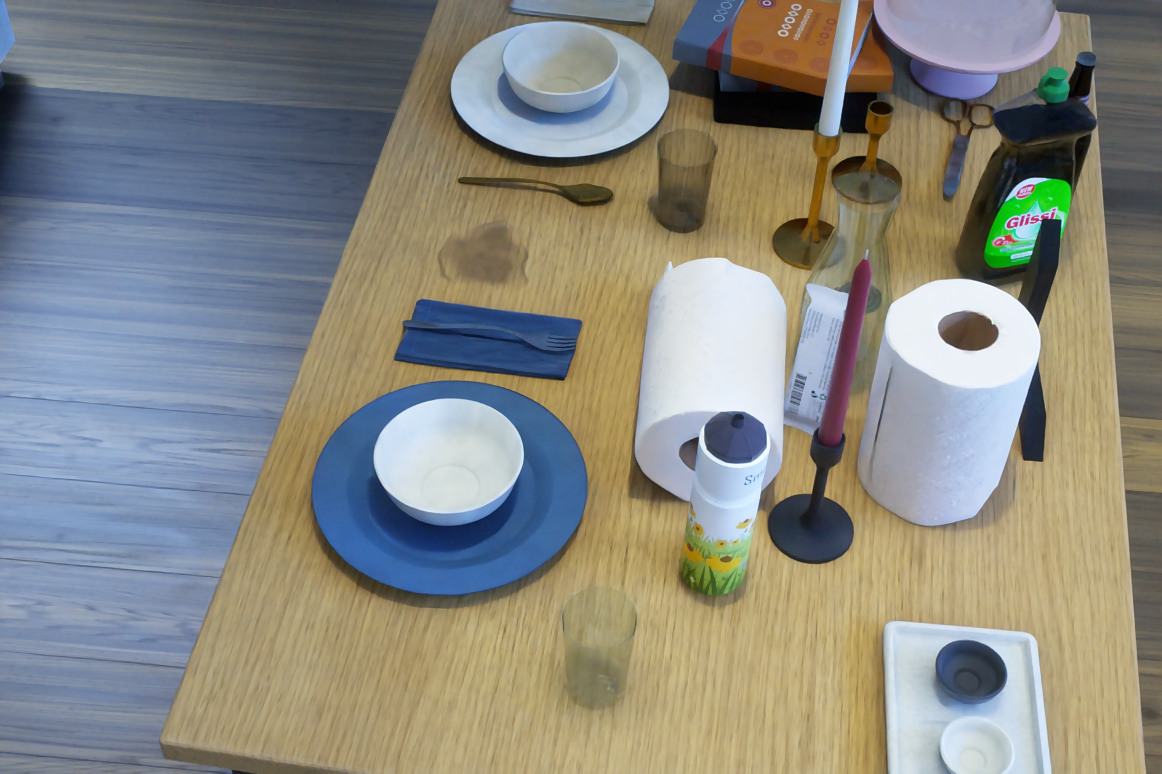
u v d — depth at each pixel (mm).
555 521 1618
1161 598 2523
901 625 1545
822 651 1545
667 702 1504
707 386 1574
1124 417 2769
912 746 1468
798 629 1561
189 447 2677
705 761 1465
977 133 2062
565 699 1504
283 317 2879
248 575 1587
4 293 2902
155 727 2333
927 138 2053
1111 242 3059
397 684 1510
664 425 1577
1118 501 1673
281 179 3122
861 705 1507
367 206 1944
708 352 1604
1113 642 1559
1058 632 1565
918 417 1547
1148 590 2532
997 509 1663
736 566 1558
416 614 1562
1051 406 1758
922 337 1536
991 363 1515
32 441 2678
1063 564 1619
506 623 1557
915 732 1478
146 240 3001
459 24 2189
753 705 1504
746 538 1533
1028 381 1534
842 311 1658
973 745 1461
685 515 1648
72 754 2302
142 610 2464
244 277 2943
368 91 3306
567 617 1564
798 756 1470
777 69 2009
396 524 1626
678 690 1513
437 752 1464
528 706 1498
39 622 2446
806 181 1993
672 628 1558
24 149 3162
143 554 2533
